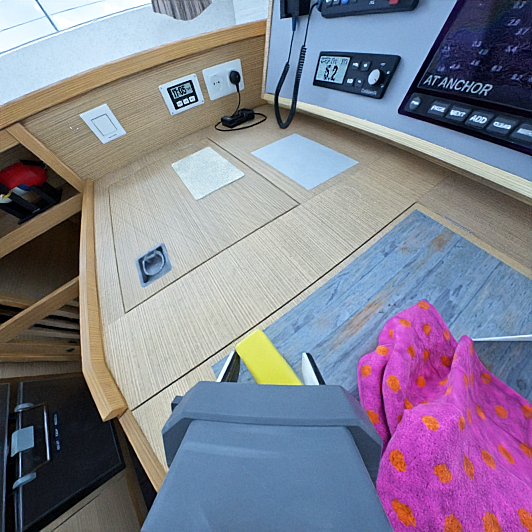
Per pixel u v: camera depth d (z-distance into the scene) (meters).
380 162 0.359
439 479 0.096
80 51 0.441
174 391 0.191
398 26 0.239
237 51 0.485
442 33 0.203
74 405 0.627
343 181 0.339
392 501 0.102
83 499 0.466
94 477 0.521
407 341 0.157
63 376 0.673
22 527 0.339
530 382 0.144
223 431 0.070
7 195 0.455
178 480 0.051
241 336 0.224
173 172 0.452
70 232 1.113
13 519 0.341
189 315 0.238
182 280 0.269
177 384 0.194
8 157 0.509
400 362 0.146
